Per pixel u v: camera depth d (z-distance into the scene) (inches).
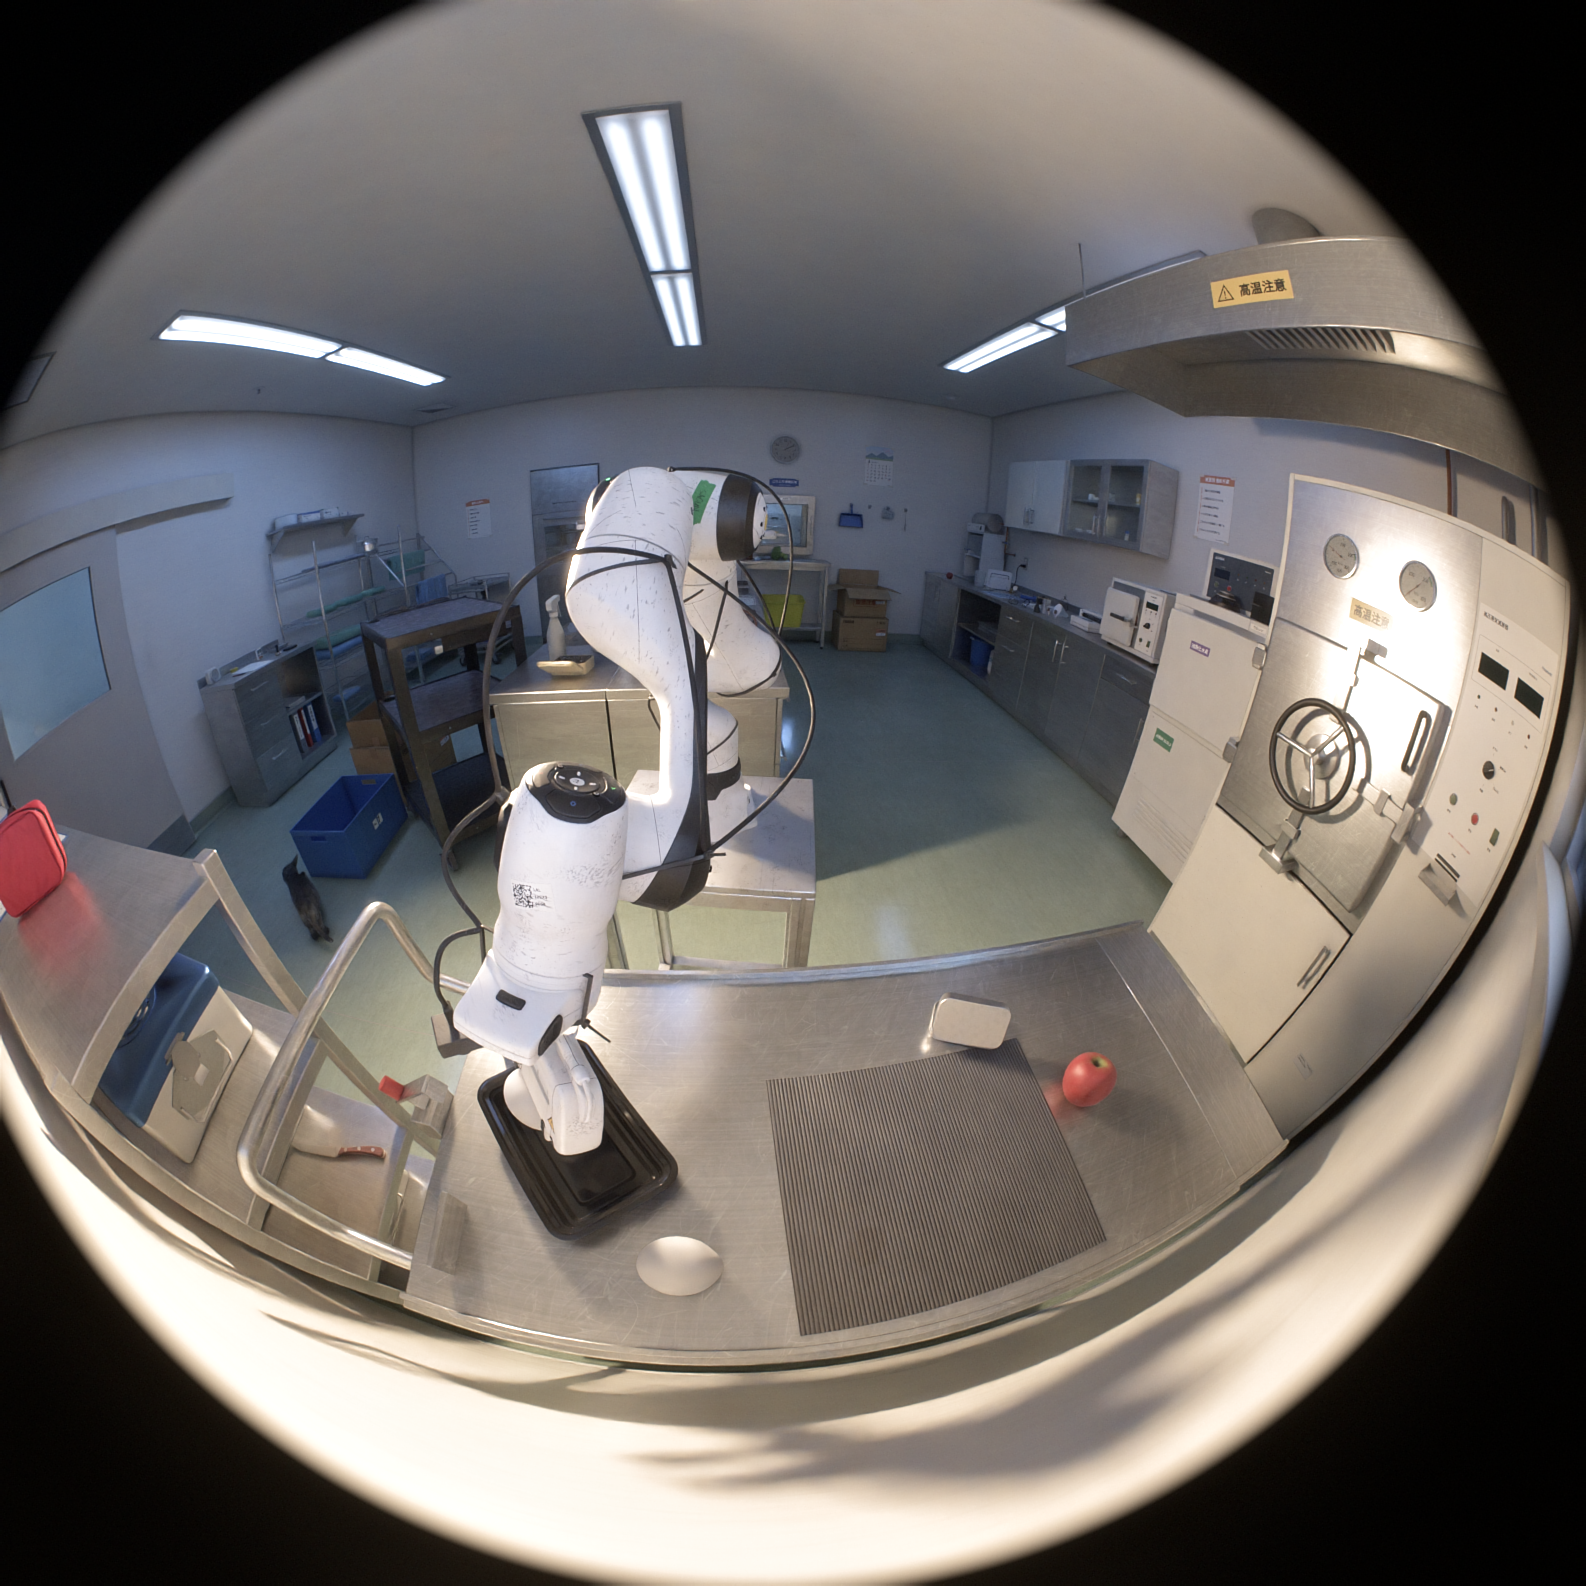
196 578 68.99
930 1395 8.08
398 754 85.36
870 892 78.36
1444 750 15.64
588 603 16.18
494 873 78.69
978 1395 6.53
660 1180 15.43
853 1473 2.80
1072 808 100.30
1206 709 62.89
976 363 108.15
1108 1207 13.03
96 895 9.39
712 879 34.18
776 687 62.48
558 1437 4.11
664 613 16.83
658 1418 7.61
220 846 73.59
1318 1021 27.91
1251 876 42.64
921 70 12.67
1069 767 117.68
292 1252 9.22
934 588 196.83
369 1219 17.17
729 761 36.25
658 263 62.63
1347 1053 22.06
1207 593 67.30
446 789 87.46
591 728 63.27
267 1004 45.86
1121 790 95.15
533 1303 10.45
